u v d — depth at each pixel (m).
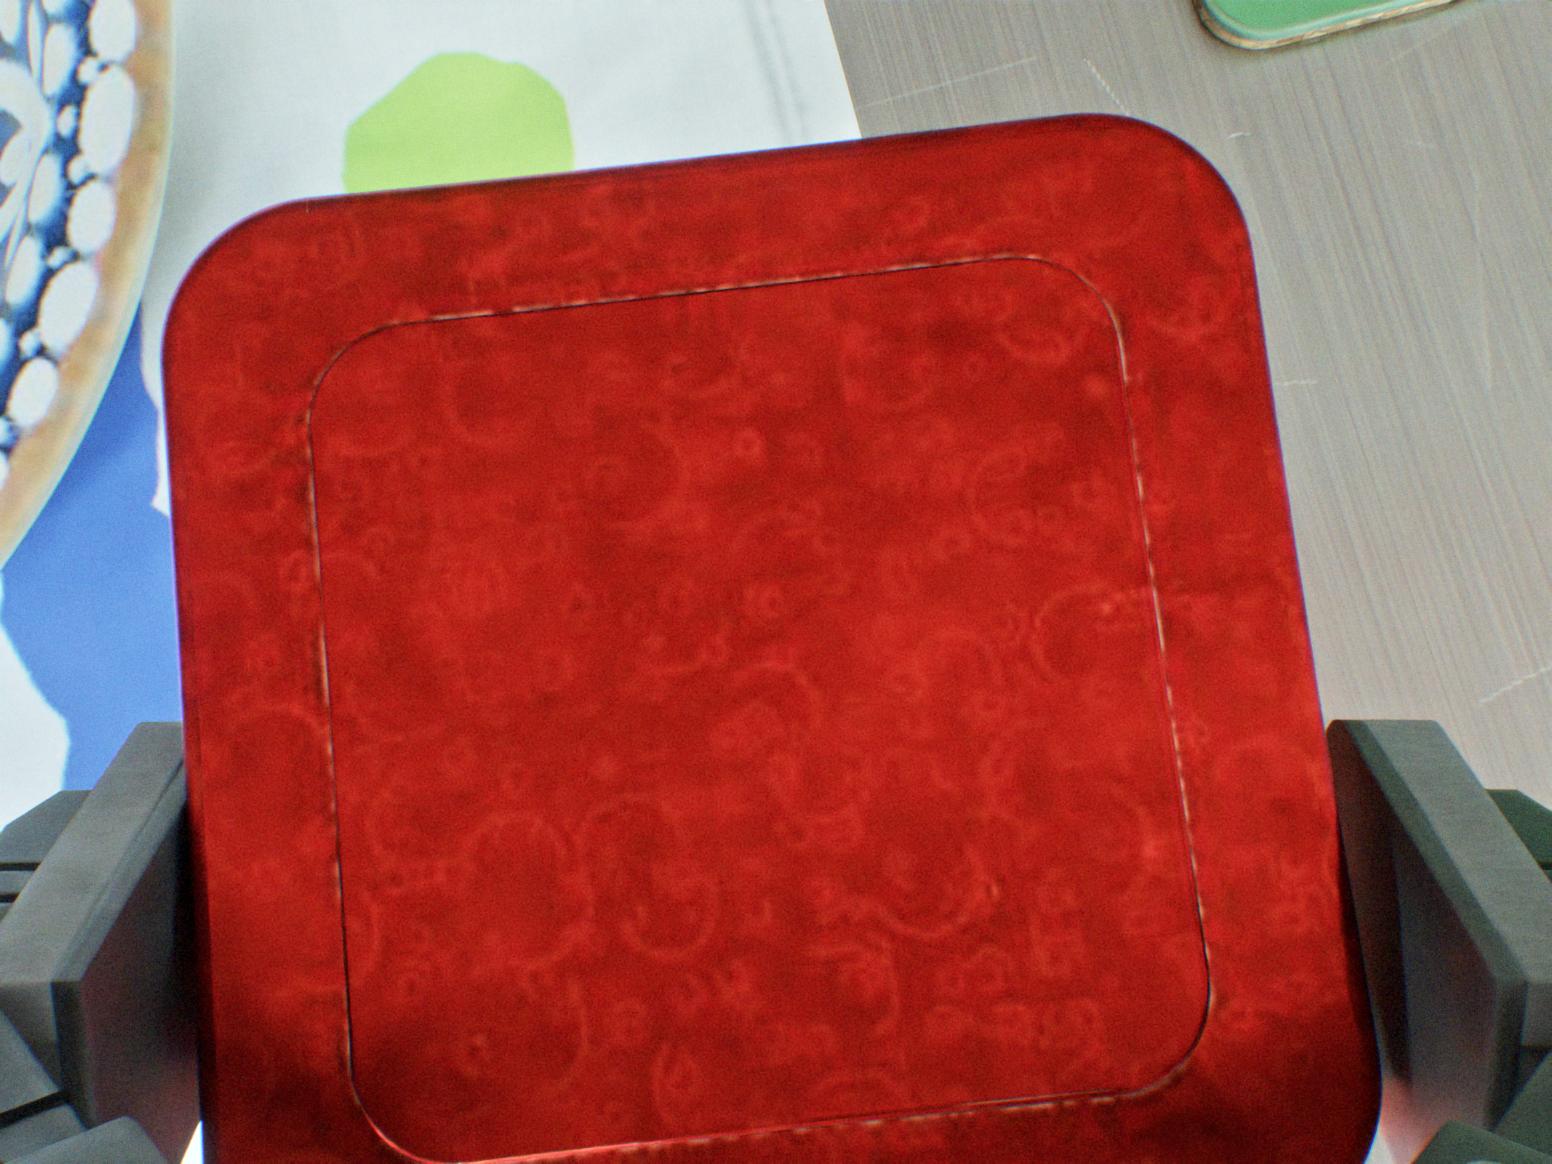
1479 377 0.259
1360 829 0.145
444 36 0.268
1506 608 0.254
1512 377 0.259
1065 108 0.265
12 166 0.249
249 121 0.266
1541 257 0.261
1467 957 0.123
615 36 0.267
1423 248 0.261
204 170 0.265
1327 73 0.265
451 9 0.268
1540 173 0.263
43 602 0.257
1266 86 0.265
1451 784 0.140
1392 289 0.261
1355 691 0.253
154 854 0.132
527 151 0.265
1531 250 0.261
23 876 0.138
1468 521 0.256
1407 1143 0.136
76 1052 0.121
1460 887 0.128
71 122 0.235
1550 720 0.252
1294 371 0.259
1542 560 0.255
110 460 0.260
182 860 0.138
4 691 0.255
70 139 0.234
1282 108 0.265
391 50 0.267
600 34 0.267
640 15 0.268
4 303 0.234
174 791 0.140
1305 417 0.258
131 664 0.255
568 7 0.268
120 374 0.261
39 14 0.242
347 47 0.268
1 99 0.253
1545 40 0.265
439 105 0.266
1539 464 0.257
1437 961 0.129
